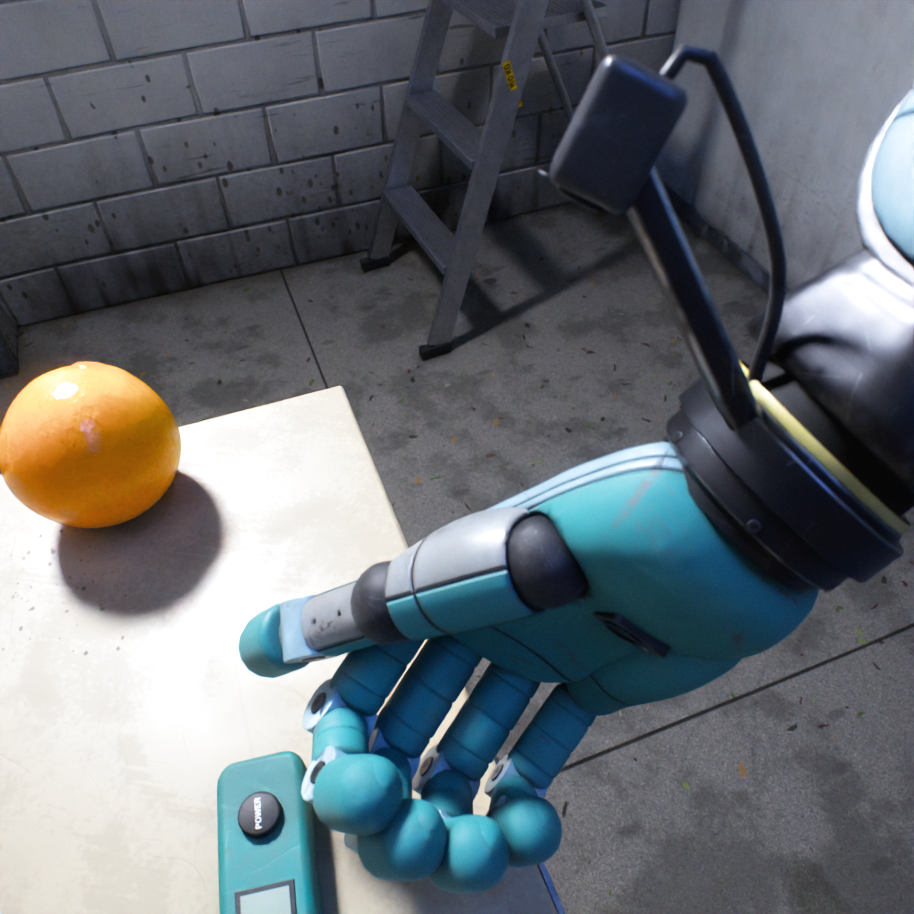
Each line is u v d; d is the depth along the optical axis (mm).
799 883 1066
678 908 1050
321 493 413
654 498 188
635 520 189
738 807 1140
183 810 303
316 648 251
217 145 1862
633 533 190
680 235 155
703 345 166
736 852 1097
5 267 1881
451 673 269
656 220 154
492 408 1744
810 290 178
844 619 1349
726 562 185
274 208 2025
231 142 1869
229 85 1778
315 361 1879
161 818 301
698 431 188
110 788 309
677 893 1063
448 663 269
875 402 158
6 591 376
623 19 2008
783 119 1788
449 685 269
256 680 340
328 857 290
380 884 283
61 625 362
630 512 190
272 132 1887
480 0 1594
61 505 353
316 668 343
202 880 285
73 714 332
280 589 372
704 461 183
